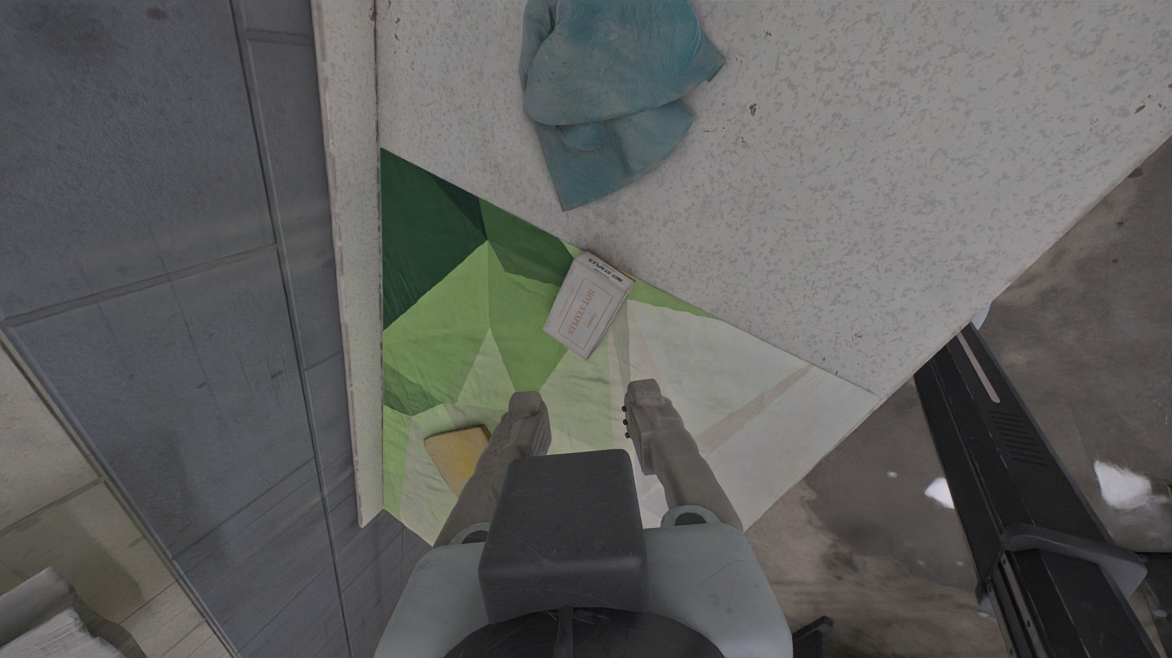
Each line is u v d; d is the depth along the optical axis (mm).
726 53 301
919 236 298
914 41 257
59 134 292
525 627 75
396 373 696
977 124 260
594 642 71
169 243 378
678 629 77
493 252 483
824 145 299
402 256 558
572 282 413
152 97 323
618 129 329
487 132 418
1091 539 382
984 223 279
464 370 608
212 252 412
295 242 484
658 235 385
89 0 276
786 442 419
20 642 332
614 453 104
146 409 431
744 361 400
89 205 322
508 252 473
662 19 280
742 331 388
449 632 87
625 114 316
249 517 639
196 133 356
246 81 369
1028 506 418
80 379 370
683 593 89
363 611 1269
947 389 607
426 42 405
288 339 541
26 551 400
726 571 93
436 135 448
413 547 1387
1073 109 240
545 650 70
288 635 930
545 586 76
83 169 310
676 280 396
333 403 680
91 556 456
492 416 627
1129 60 224
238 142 386
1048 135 249
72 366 361
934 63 257
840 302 340
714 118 323
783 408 404
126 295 369
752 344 389
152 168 343
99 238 336
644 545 78
